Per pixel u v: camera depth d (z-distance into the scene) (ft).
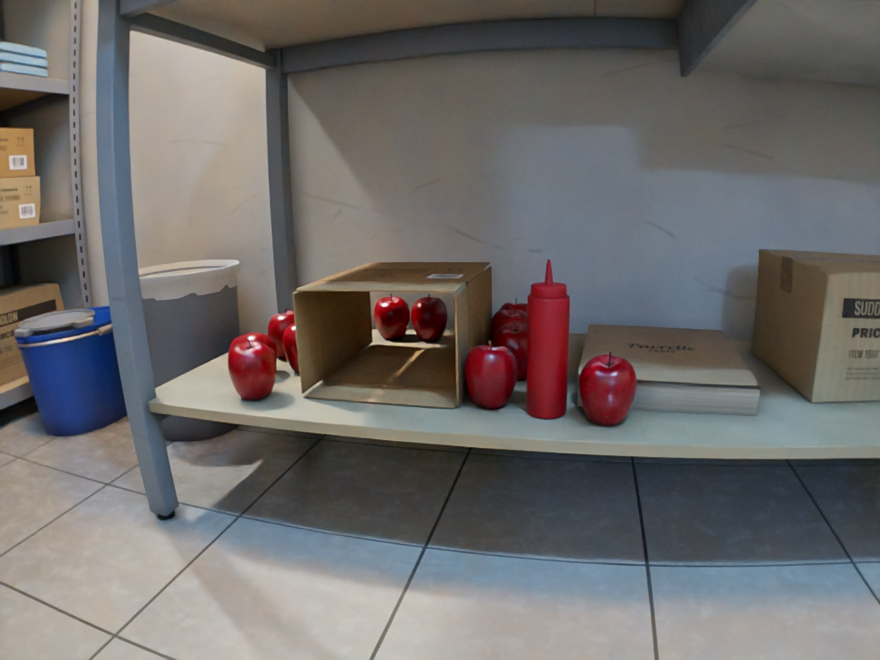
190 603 2.176
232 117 4.198
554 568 2.443
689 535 2.587
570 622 2.077
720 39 2.240
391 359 3.310
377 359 3.317
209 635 1.989
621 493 3.061
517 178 3.790
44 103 4.622
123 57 2.305
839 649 1.664
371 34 3.610
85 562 2.370
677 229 3.600
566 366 2.370
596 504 2.968
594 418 2.280
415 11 3.164
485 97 3.707
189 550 2.575
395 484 3.292
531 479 3.293
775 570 2.201
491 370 2.437
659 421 2.304
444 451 3.727
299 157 4.140
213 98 4.200
